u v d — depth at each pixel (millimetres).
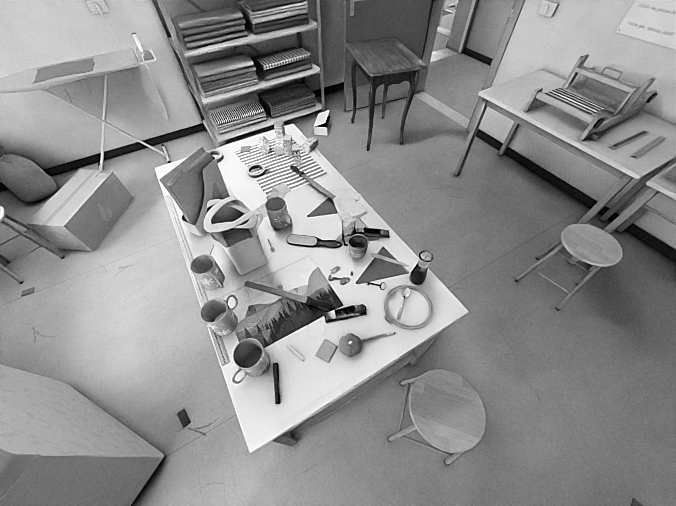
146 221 2450
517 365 1698
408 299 1136
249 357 1009
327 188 1529
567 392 1607
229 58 2673
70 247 2261
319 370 986
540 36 2225
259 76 2912
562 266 2094
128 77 2616
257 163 1667
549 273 2062
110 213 2395
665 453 1436
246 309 1125
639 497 1341
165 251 2256
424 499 1354
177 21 2253
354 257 1243
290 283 1189
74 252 2270
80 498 1038
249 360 1003
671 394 1590
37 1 2070
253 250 1150
